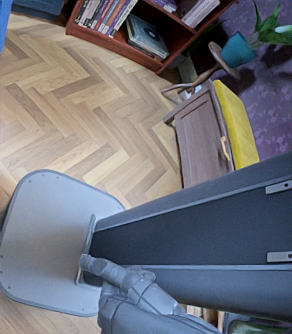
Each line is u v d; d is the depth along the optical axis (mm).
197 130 933
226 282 218
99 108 1039
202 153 914
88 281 617
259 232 188
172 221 347
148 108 1157
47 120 943
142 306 122
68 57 1019
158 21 1082
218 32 895
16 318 842
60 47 1012
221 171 808
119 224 523
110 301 139
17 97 909
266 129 767
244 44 588
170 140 1184
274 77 633
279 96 641
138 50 1080
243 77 829
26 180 635
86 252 660
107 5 794
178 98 1281
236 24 733
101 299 147
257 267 181
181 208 331
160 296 119
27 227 626
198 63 1155
